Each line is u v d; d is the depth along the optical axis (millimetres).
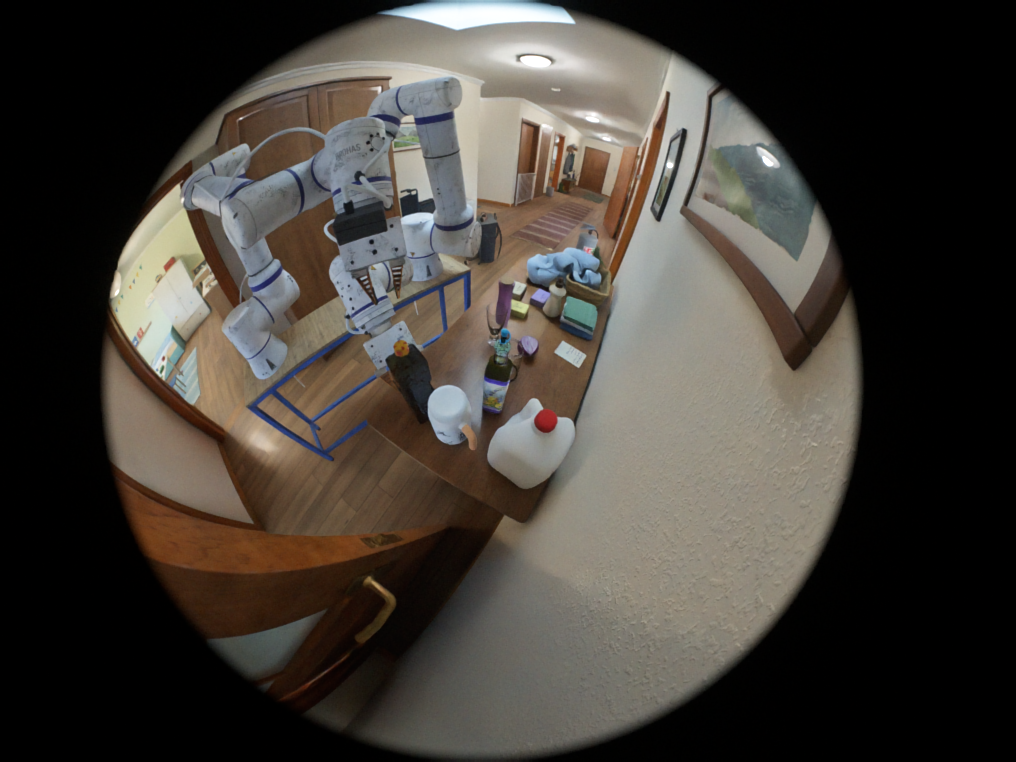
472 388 716
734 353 112
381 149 203
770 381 65
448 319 1998
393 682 269
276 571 75
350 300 429
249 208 143
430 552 934
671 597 63
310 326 846
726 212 110
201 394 1416
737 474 73
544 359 789
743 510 54
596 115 1991
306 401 1504
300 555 114
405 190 1769
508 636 184
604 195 7013
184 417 749
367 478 1248
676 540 96
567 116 2721
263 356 644
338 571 155
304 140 537
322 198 269
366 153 194
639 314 469
